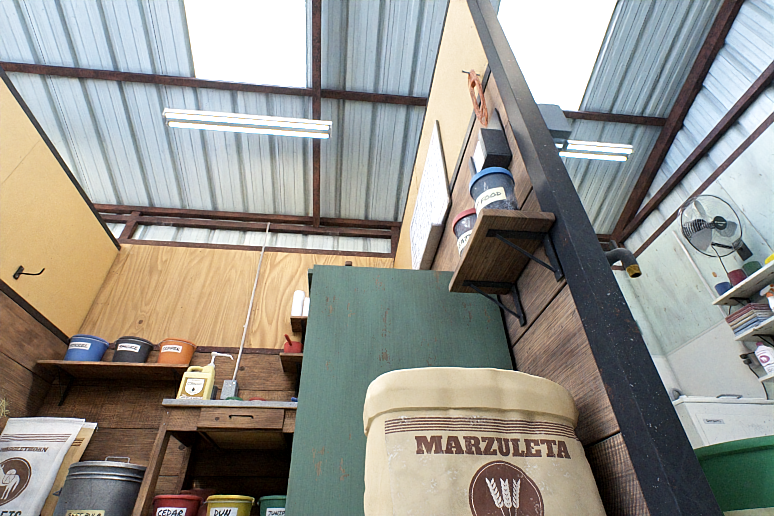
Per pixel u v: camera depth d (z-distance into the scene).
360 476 0.821
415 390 0.635
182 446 2.672
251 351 3.121
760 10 2.865
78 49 3.162
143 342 2.866
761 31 2.834
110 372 2.795
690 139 3.409
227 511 2.025
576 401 0.749
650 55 3.326
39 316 2.678
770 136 2.673
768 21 2.785
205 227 3.894
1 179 2.333
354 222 4.060
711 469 0.681
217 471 2.603
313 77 3.160
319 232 3.963
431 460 0.574
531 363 0.934
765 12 2.834
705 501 0.521
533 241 0.903
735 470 0.650
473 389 0.640
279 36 3.159
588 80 3.451
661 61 3.355
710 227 2.703
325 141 3.635
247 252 3.710
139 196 3.878
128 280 3.410
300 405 0.896
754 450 0.638
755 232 2.737
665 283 3.484
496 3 3.081
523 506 0.559
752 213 2.765
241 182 3.849
